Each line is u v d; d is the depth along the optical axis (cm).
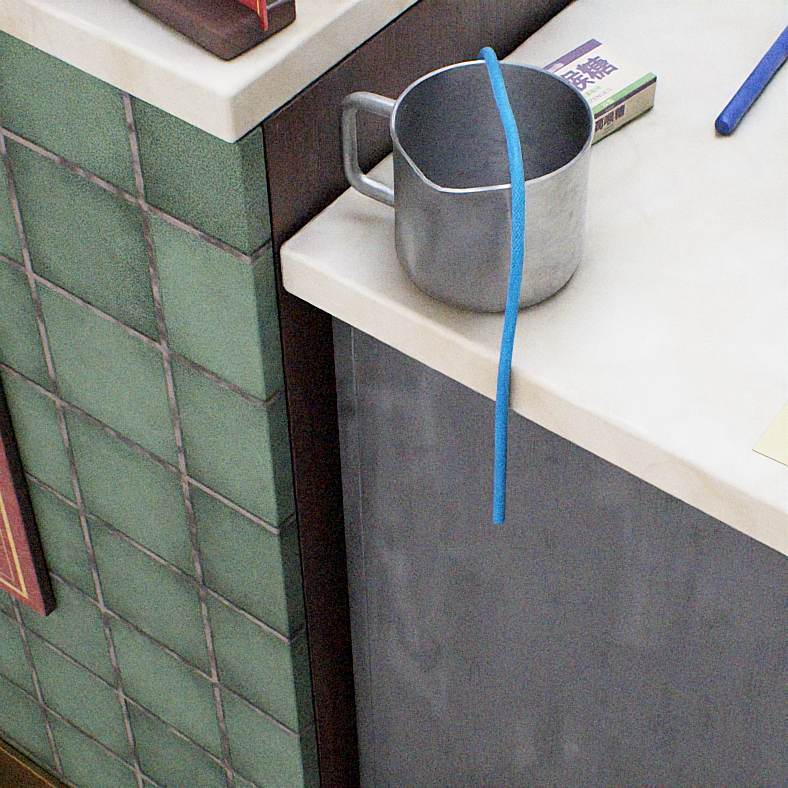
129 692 130.6
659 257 88.0
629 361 83.3
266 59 82.7
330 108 88.1
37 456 116.7
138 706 131.1
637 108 94.7
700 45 99.4
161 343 98.4
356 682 117.0
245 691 118.1
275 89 83.7
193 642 118.7
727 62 98.3
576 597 95.8
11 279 104.7
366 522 104.7
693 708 95.2
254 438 98.2
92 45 85.2
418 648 109.6
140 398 103.5
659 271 87.3
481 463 94.0
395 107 83.5
